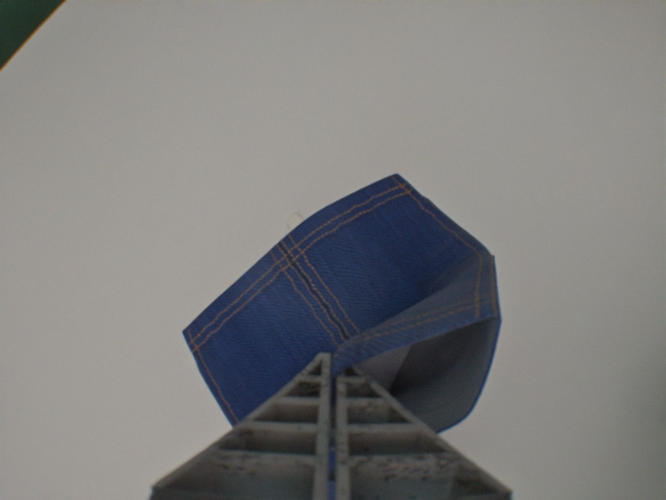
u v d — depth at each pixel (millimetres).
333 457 235
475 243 227
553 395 237
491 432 237
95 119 288
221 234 267
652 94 265
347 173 268
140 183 276
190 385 253
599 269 248
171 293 263
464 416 125
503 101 270
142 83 289
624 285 245
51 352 261
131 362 257
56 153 286
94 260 270
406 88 275
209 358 251
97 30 304
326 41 285
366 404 108
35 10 375
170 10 300
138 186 276
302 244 249
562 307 246
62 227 275
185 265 265
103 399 254
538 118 267
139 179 277
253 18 292
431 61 278
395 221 255
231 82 284
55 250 273
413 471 84
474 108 270
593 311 244
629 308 242
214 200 270
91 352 259
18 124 295
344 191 266
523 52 276
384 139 270
